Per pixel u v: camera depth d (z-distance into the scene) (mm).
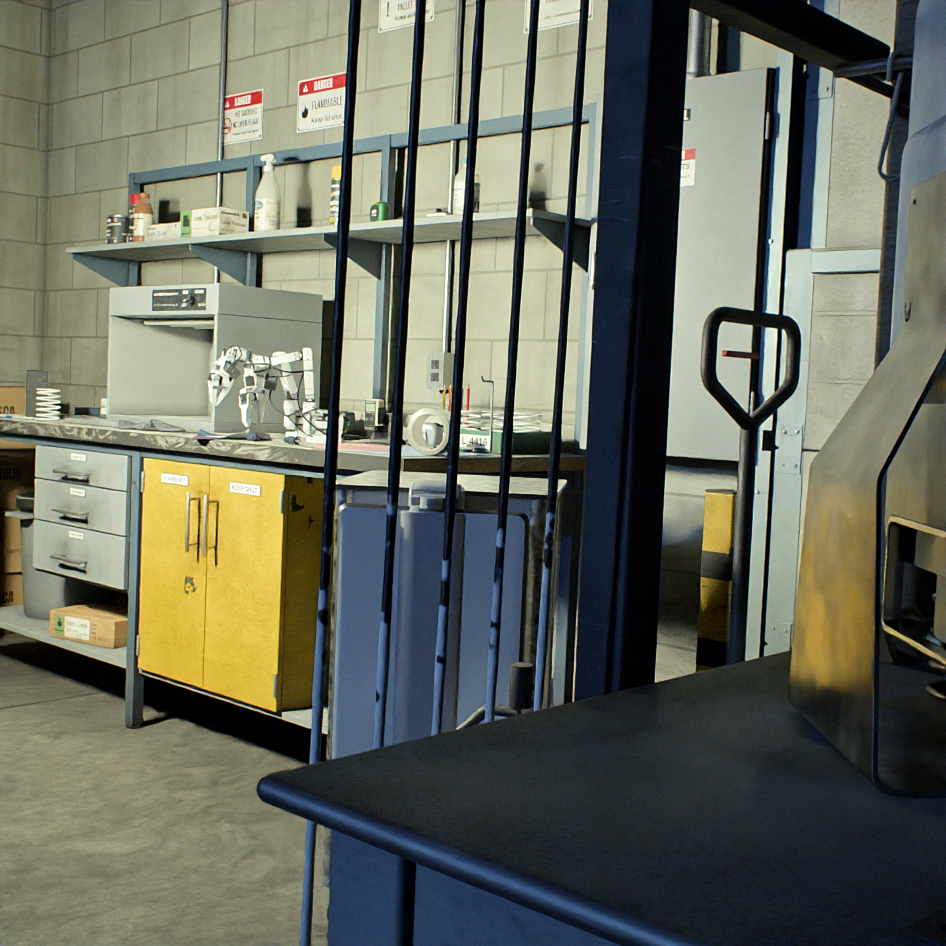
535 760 571
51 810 3113
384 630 613
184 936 2442
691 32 3233
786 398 2451
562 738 609
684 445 3192
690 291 3175
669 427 3222
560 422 694
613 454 726
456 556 2309
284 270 4504
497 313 3824
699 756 588
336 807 500
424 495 2306
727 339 3104
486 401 3859
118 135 5220
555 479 696
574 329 3626
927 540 646
